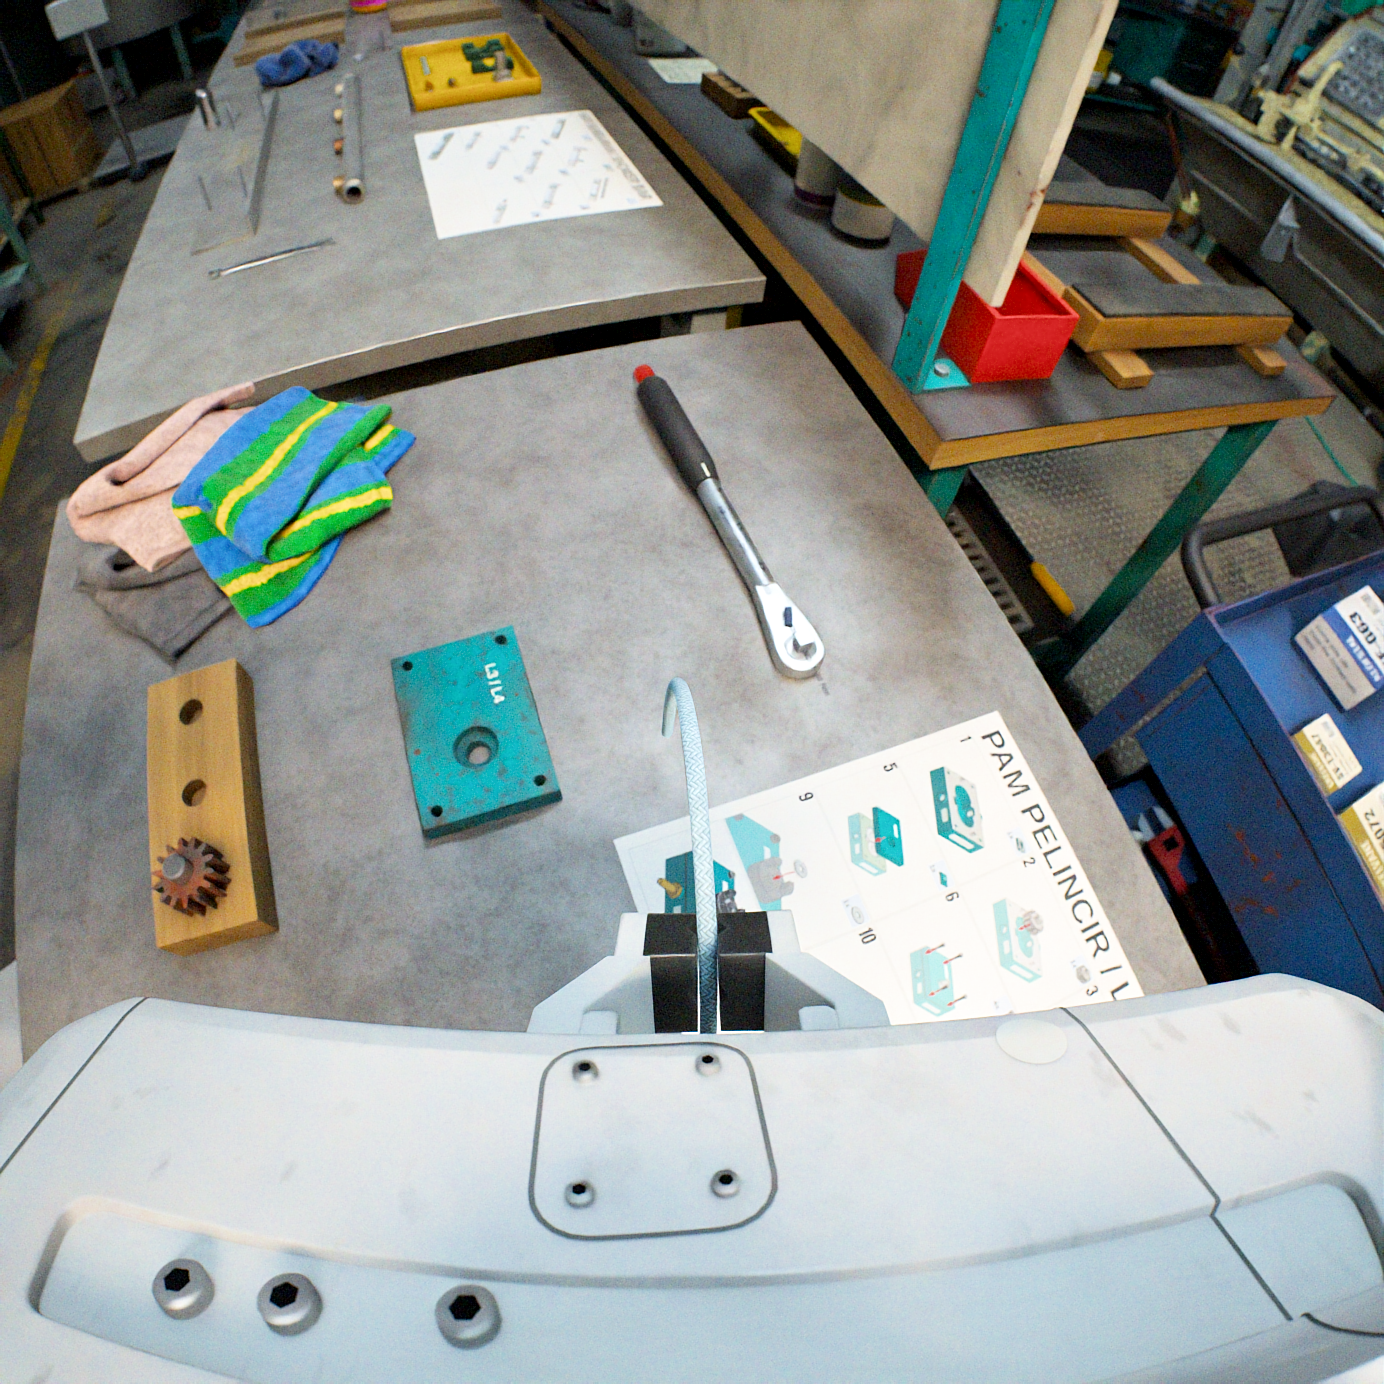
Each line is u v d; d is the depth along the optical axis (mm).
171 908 342
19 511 1544
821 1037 93
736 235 1624
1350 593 642
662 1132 77
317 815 404
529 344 1597
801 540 530
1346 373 2490
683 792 432
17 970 334
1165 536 1053
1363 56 1664
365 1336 52
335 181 738
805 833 426
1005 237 461
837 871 417
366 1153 71
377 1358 50
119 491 415
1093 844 437
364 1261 59
